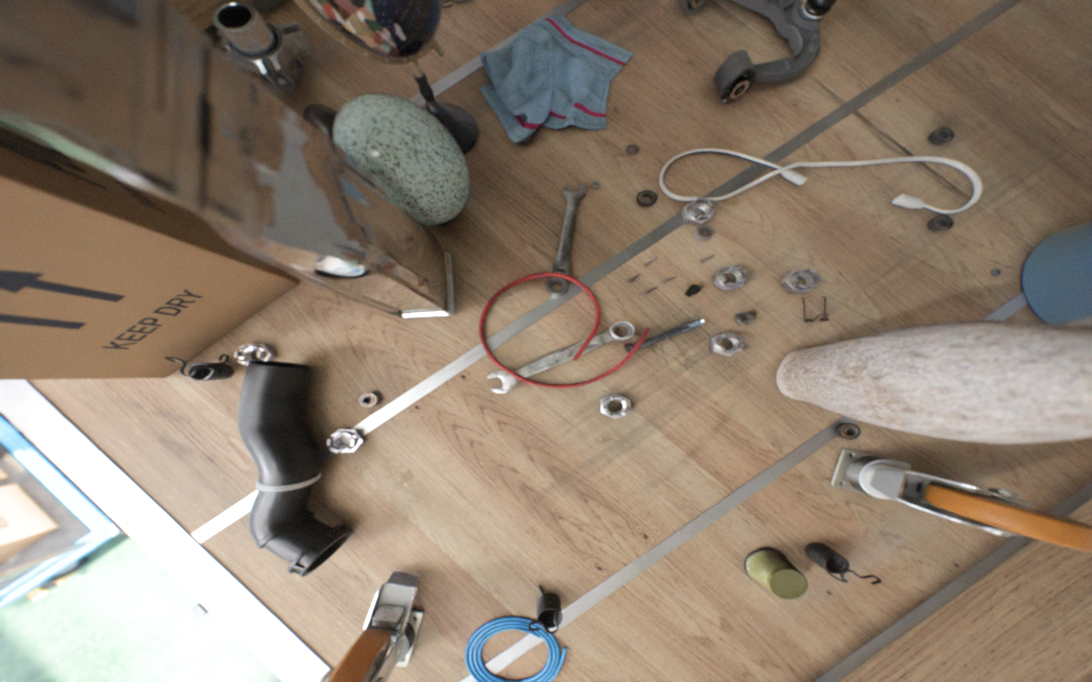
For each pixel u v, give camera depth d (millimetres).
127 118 115
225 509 389
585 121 410
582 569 383
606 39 423
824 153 412
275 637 377
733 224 407
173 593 1175
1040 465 388
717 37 423
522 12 426
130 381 399
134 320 308
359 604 382
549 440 392
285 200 179
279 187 176
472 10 427
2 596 992
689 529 384
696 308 401
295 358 400
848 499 386
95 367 325
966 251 404
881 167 411
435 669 377
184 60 135
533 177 412
